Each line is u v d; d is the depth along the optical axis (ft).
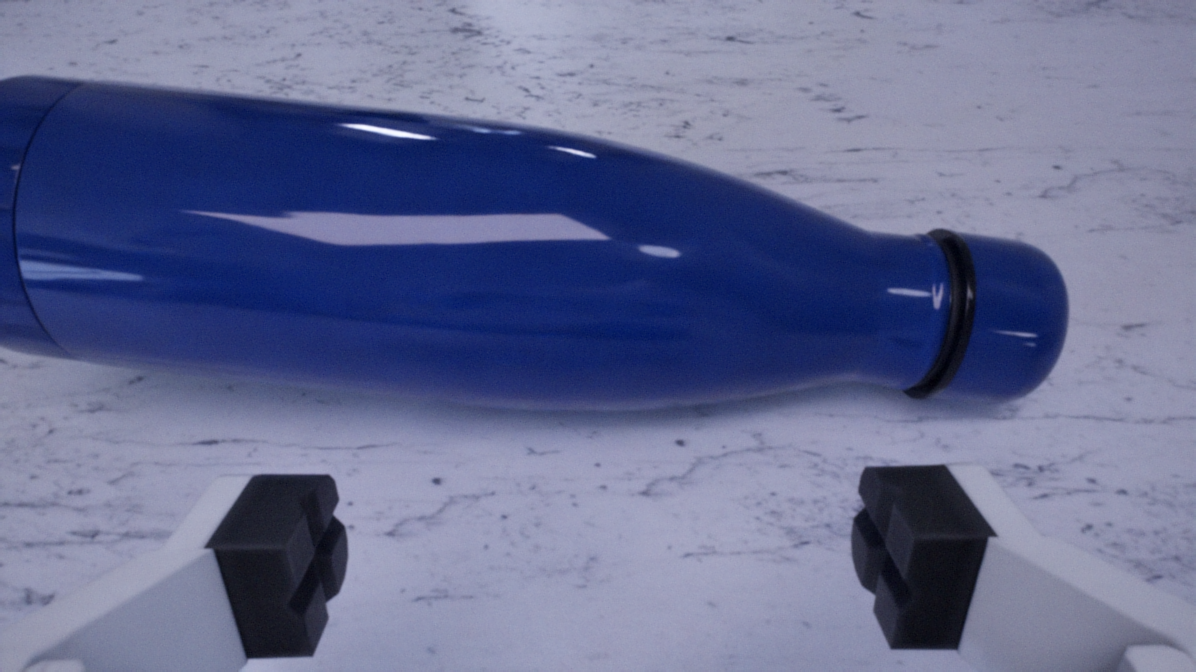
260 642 0.303
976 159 0.837
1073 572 0.256
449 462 0.642
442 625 0.558
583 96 0.953
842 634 0.537
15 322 0.540
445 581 0.578
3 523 0.630
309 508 0.313
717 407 0.659
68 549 0.612
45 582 0.596
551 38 1.041
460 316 0.510
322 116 0.540
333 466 0.646
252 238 0.501
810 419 0.646
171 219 0.500
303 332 0.524
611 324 0.516
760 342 0.538
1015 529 0.280
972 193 0.804
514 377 0.540
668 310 0.517
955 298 0.555
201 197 0.501
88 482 0.650
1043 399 0.644
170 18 1.144
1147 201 0.782
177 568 0.269
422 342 0.522
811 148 0.865
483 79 0.990
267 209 0.501
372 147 0.519
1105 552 0.561
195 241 0.502
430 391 0.565
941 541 0.279
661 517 0.600
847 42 0.993
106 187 0.501
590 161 0.532
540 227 0.504
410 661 0.543
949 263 0.567
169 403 0.697
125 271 0.508
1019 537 0.276
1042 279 0.554
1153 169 0.811
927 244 0.577
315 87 1.003
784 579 0.563
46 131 0.511
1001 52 0.960
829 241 0.551
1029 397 0.646
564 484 0.622
